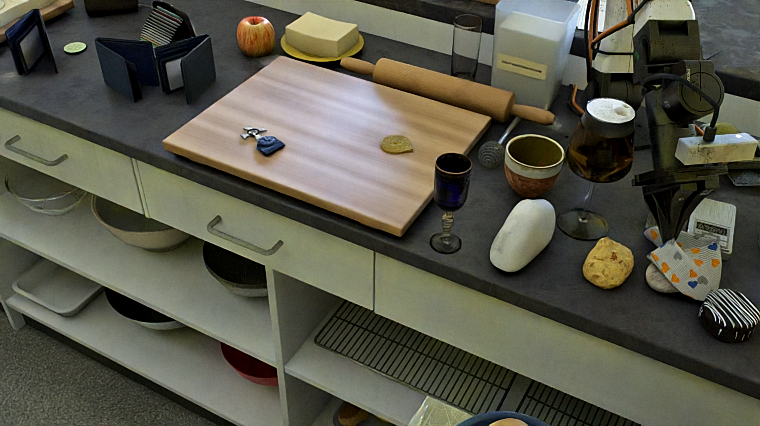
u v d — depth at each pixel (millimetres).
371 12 1557
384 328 1579
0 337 2082
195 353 1898
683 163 881
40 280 2074
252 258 1295
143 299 1631
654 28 965
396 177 1143
